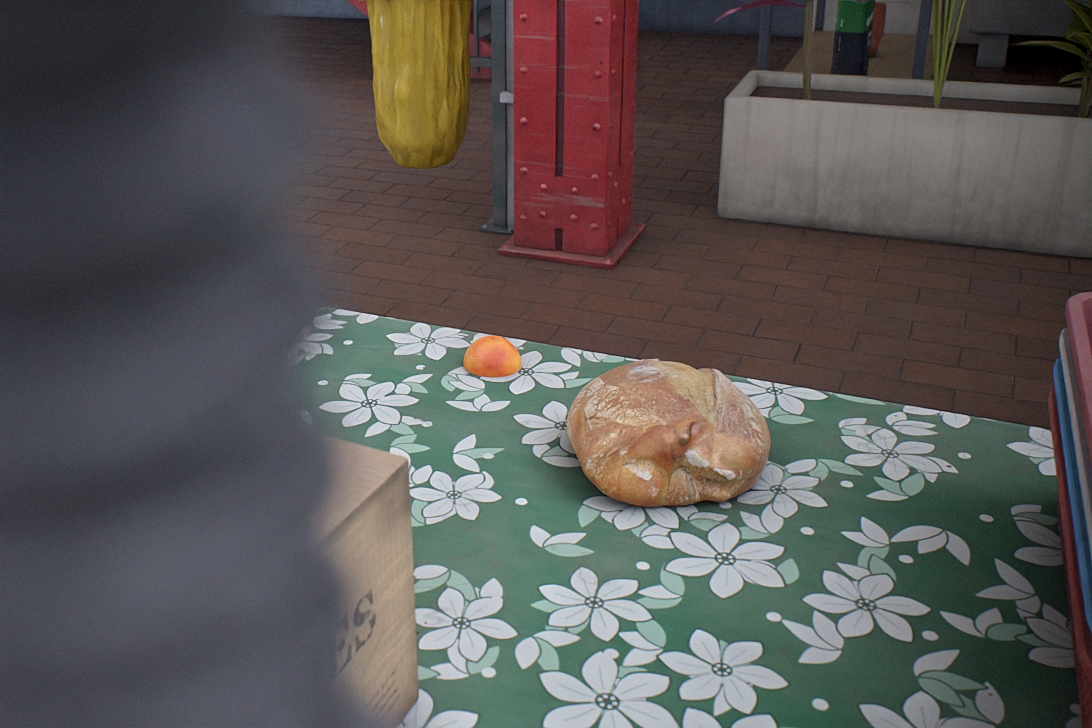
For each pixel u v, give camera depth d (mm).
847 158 3805
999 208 3645
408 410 1358
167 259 58
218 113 58
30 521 61
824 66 5035
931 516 1114
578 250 3797
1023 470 1175
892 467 1194
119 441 58
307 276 69
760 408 1315
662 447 1138
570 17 3534
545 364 1442
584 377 1405
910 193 3752
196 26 56
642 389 1174
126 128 55
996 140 3581
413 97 3941
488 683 948
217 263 61
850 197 3844
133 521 63
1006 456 1199
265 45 64
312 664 73
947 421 1267
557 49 3599
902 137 3704
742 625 993
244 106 60
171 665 66
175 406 59
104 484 59
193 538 64
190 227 57
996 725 876
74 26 51
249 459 67
